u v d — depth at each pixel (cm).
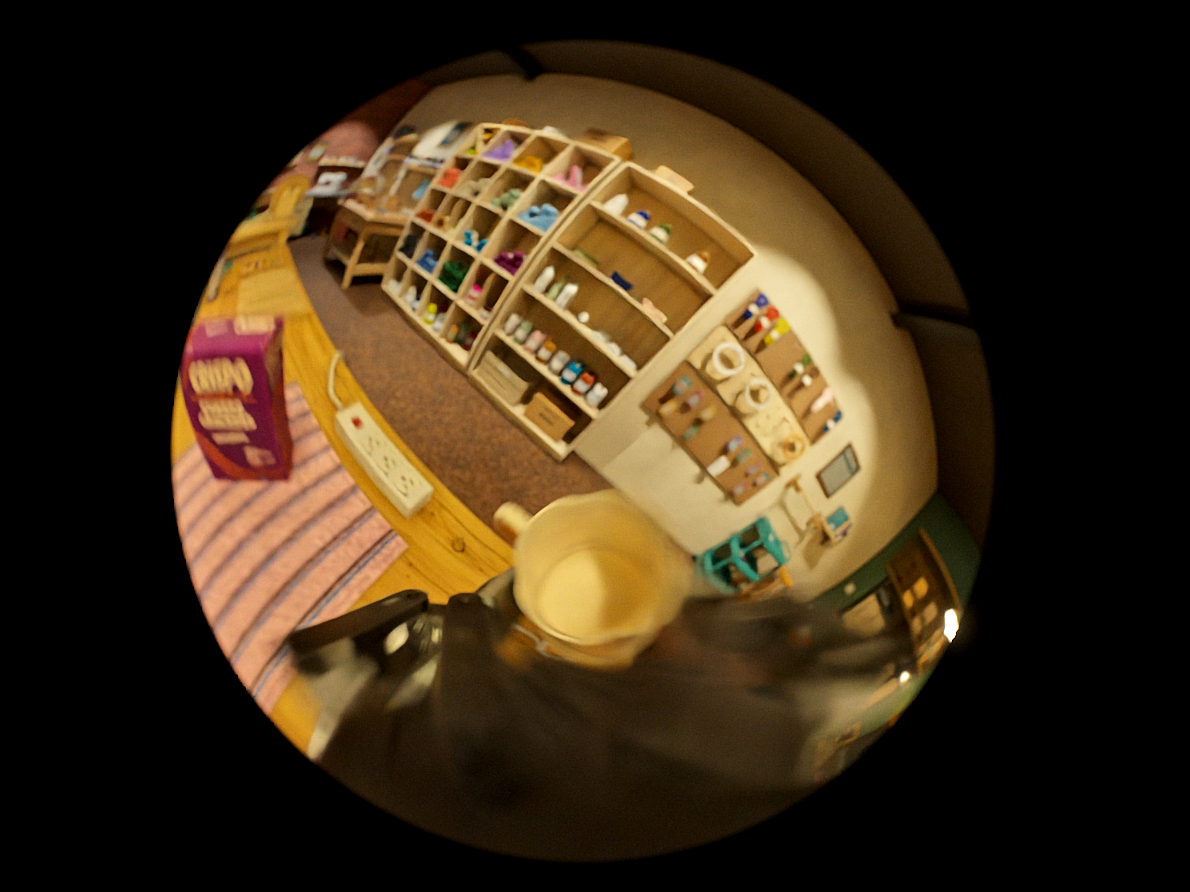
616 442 196.2
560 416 170.7
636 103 59.1
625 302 149.9
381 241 165.3
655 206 112.8
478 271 142.4
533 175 98.6
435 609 6.6
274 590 10.4
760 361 137.7
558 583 17.0
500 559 36.9
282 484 17.7
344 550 21.2
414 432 121.3
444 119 72.9
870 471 131.7
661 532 10.8
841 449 138.4
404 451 36.7
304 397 25.8
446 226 125.9
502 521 13.5
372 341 132.3
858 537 156.2
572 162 96.6
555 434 178.0
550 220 115.7
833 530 147.6
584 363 167.7
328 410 29.0
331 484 24.2
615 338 162.5
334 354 34.3
